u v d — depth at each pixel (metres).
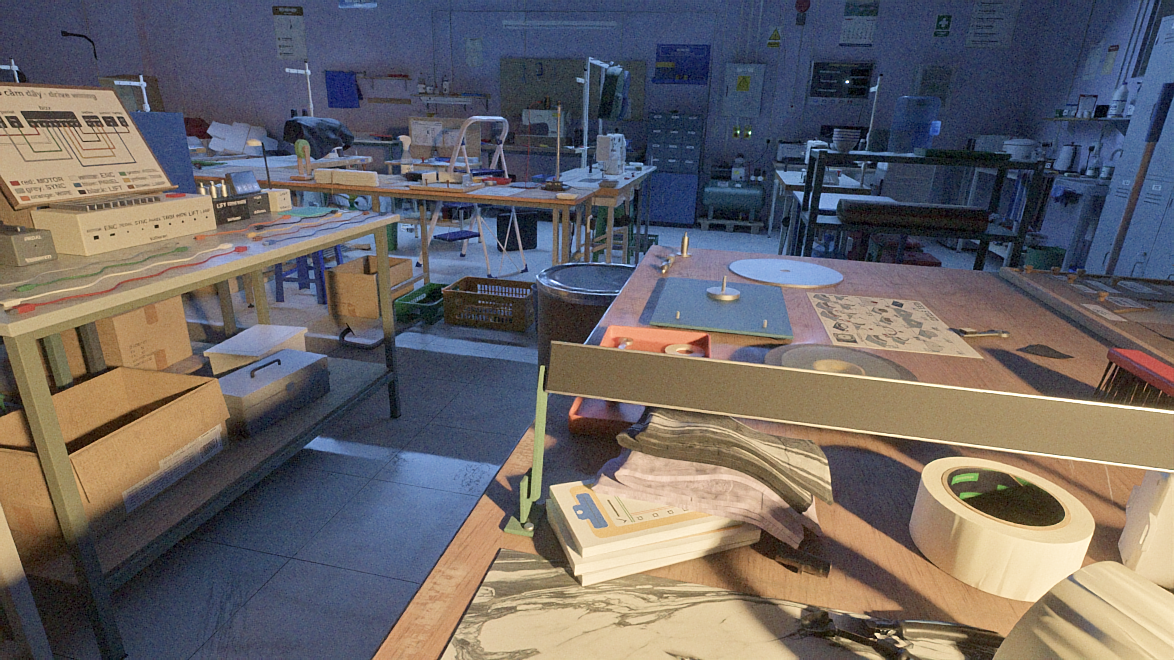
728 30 6.455
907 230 2.751
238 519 1.818
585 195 3.227
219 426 1.730
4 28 8.324
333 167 4.829
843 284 1.281
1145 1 4.417
